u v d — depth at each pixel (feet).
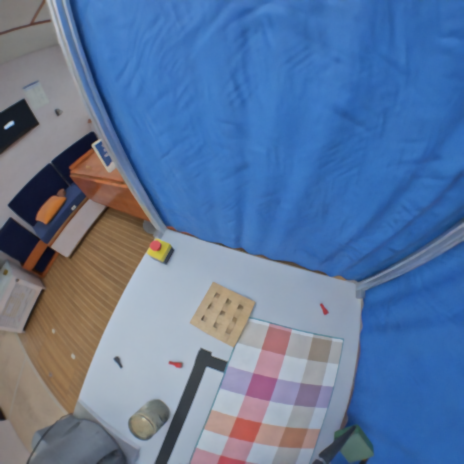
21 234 2.641
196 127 0.763
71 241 4.011
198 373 1.118
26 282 2.574
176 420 0.826
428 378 0.362
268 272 1.700
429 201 0.524
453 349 0.308
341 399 0.890
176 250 1.841
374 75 0.303
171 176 1.167
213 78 0.512
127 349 1.173
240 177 1.000
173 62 0.463
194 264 1.746
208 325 1.311
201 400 0.968
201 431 0.780
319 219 1.072
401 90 0.290
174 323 1.377
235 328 1.299
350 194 0.804
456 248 0.500
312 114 0.539
